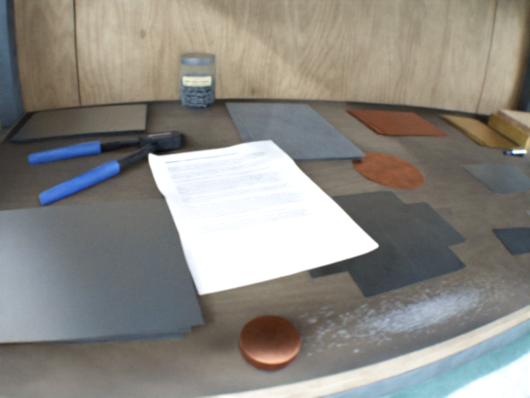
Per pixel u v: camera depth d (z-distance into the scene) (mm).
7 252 348
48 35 710
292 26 810
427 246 406
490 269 369
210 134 660
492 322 298
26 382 234
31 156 534
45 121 680
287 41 828
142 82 821
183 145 605
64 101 803
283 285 351
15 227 386
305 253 391
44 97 786
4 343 262
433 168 600
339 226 435
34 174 514
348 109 848
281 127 689
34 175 512
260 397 247
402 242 413
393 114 841
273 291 344
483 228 444
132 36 758
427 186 539
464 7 827
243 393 250
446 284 350
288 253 391
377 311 321
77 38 732
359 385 270
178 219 421
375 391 283
